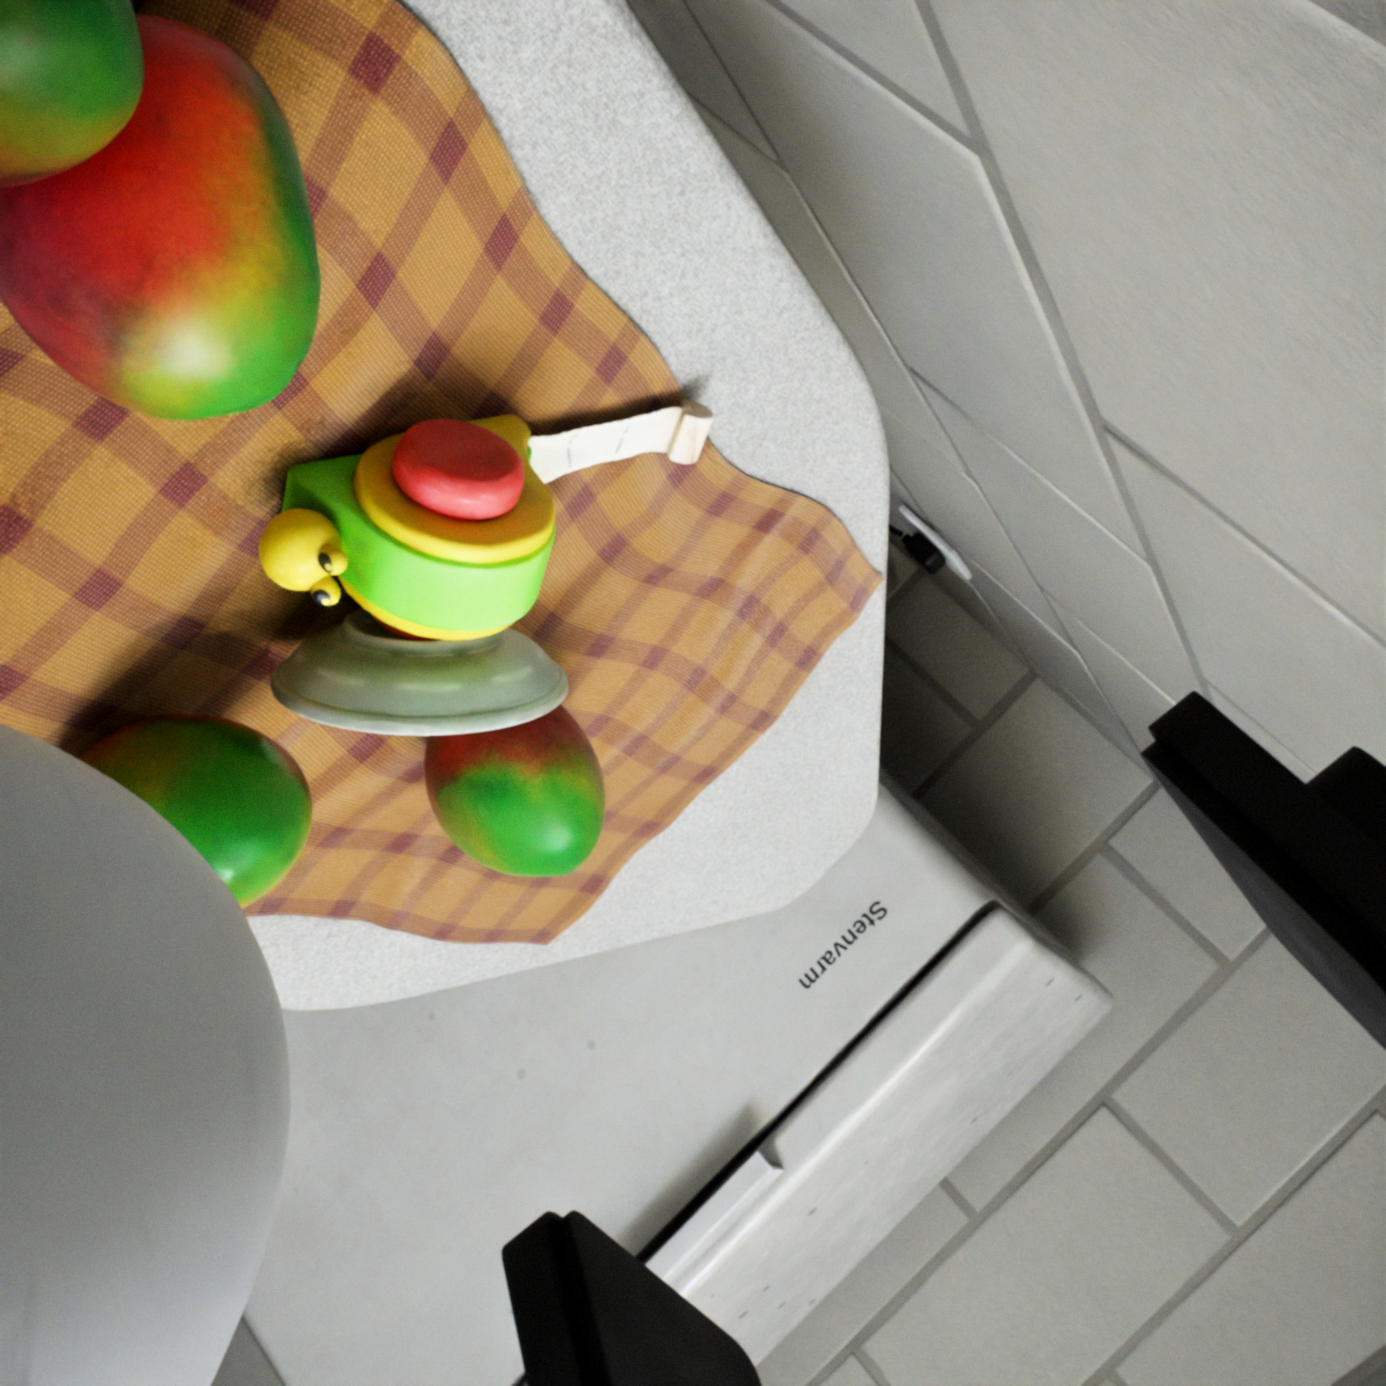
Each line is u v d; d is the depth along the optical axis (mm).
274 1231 1884
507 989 1858
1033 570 1483
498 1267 1777
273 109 386
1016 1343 2132
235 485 527
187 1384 149
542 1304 150
